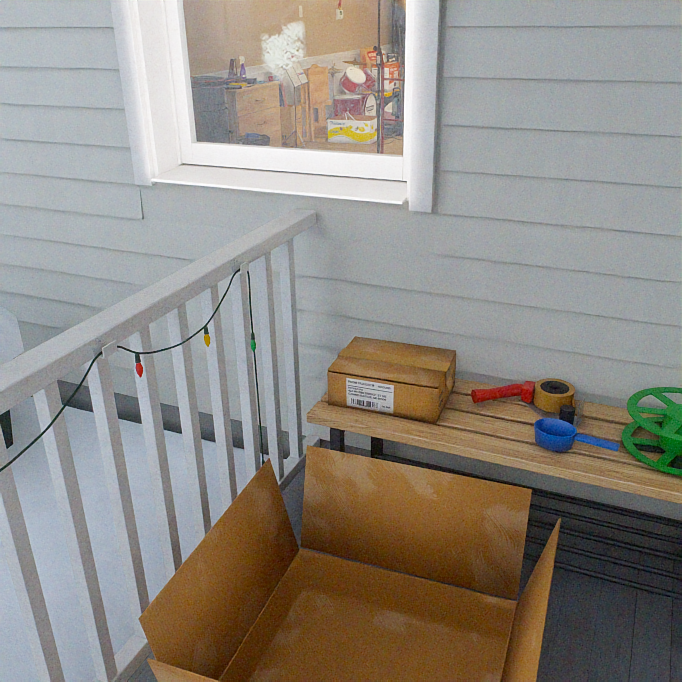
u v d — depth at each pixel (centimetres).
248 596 165.6
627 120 167.4
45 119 235.4
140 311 141.8
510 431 183.4
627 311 184.8
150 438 156.9
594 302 187.3
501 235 190.4
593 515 212.6
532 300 193.6
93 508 205.5
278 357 235.9
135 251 241.6
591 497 210.1
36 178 247.5
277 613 179.2
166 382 261.3
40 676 138.1
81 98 226.0
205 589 151.4
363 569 183.9
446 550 175.1
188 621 145.5
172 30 216.7
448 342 209.3
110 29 213.0
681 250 174.4
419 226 199.1
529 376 202.8
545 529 217.2
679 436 161.7
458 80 179.6
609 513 210.2
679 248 174.4
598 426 184.9
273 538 177.6
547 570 146.7
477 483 169.5
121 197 235.7
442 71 180.3
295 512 226.1
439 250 198.4
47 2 217.5
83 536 139.5
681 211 170.8
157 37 215.0
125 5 204.2
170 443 237.8
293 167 218.8
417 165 188.9
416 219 198.6
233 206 220.5
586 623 184.3
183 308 158.3
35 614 130.7
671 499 160.8
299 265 218.5
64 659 164.2
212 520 213.1
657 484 162.6
